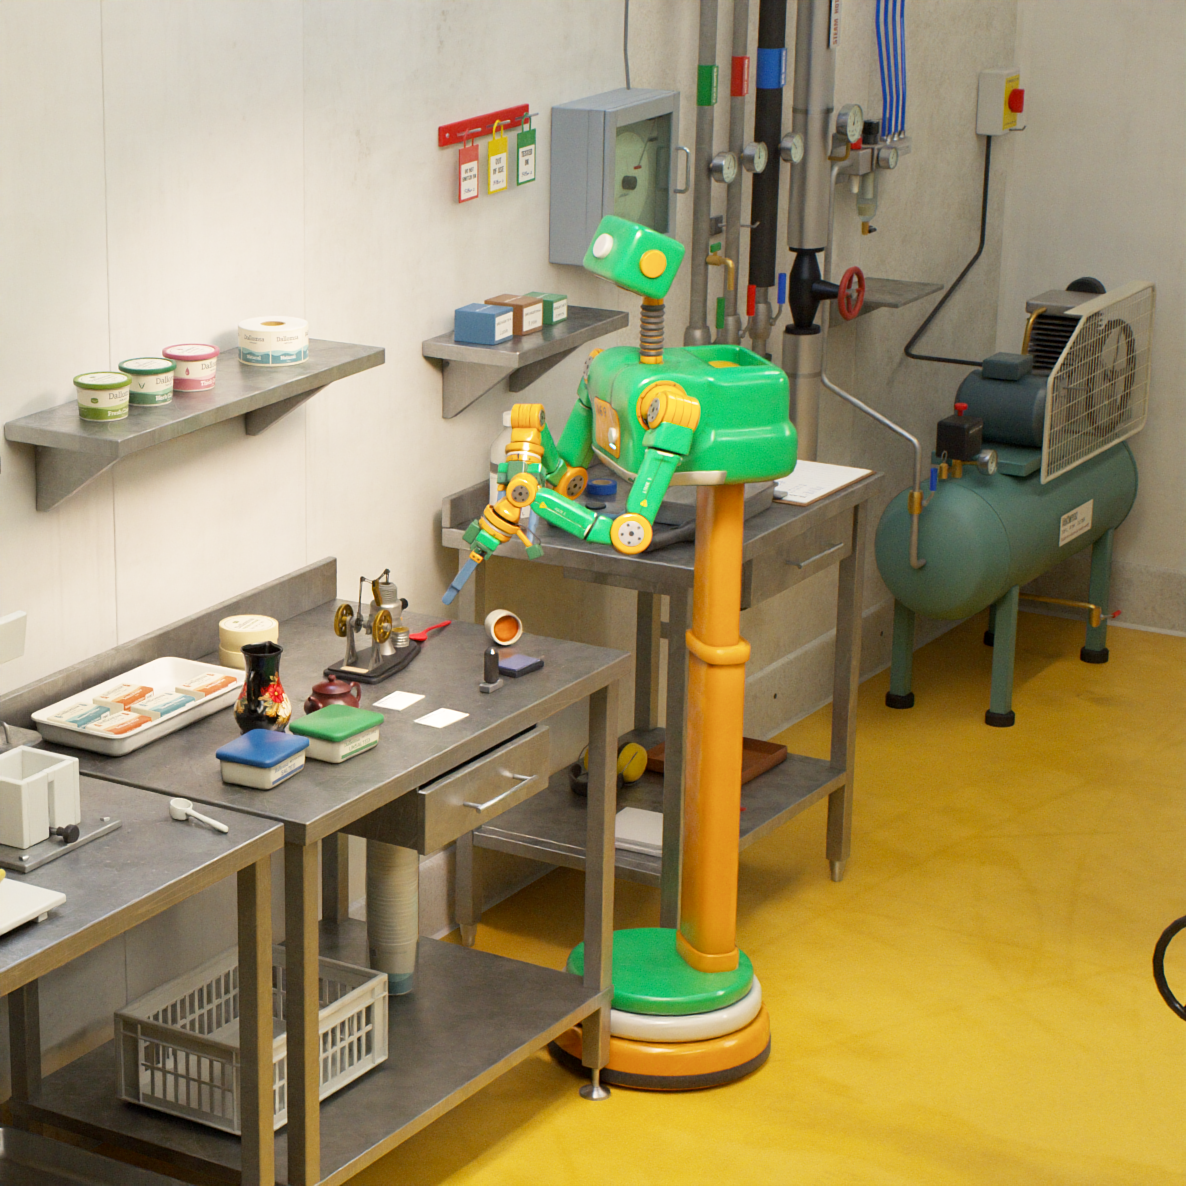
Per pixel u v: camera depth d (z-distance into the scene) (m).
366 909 6.632
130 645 5.734
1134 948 6.711
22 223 5.403
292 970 5.218
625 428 5.817
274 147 5.940
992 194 8.558
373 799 5.247
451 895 6.900
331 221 6.129
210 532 5.991
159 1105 5.603
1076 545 8.192
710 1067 6.117
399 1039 5.867
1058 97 8.500
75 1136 5.952
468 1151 5.929
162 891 4.815
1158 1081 6.120
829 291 7.491
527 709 5.600
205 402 5.541
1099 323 8.047
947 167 8.303
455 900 6.917
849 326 8.009
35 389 5.507
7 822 4.944
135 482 5.780
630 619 7.366
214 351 5.613
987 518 7.785
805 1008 6.478
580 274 6.912
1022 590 8.904
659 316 5.844
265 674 5.446
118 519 5.759
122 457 5.437
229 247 5.882
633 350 5.945
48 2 5.358
